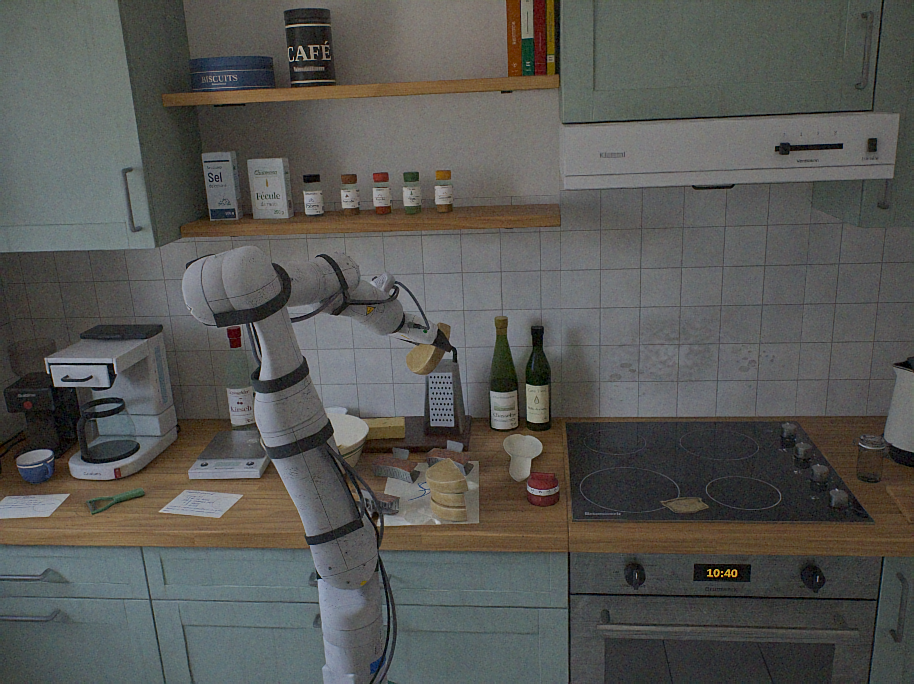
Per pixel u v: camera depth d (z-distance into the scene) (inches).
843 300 79.82
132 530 67.35
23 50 68.34
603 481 71.33
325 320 85.83
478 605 66.93
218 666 71.57
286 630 69.75
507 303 83.31
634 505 66.99
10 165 71.35
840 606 63.65
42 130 70.16
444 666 69.18
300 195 82.57
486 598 66.66
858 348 81.03
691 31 62.75
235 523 67.65
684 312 81.74
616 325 82.83
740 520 63.94
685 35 62.87
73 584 70.41
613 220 79.83
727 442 77.88
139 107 69.41
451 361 81.09
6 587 71.22
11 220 72.82
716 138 59.74
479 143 79.30
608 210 79.60
